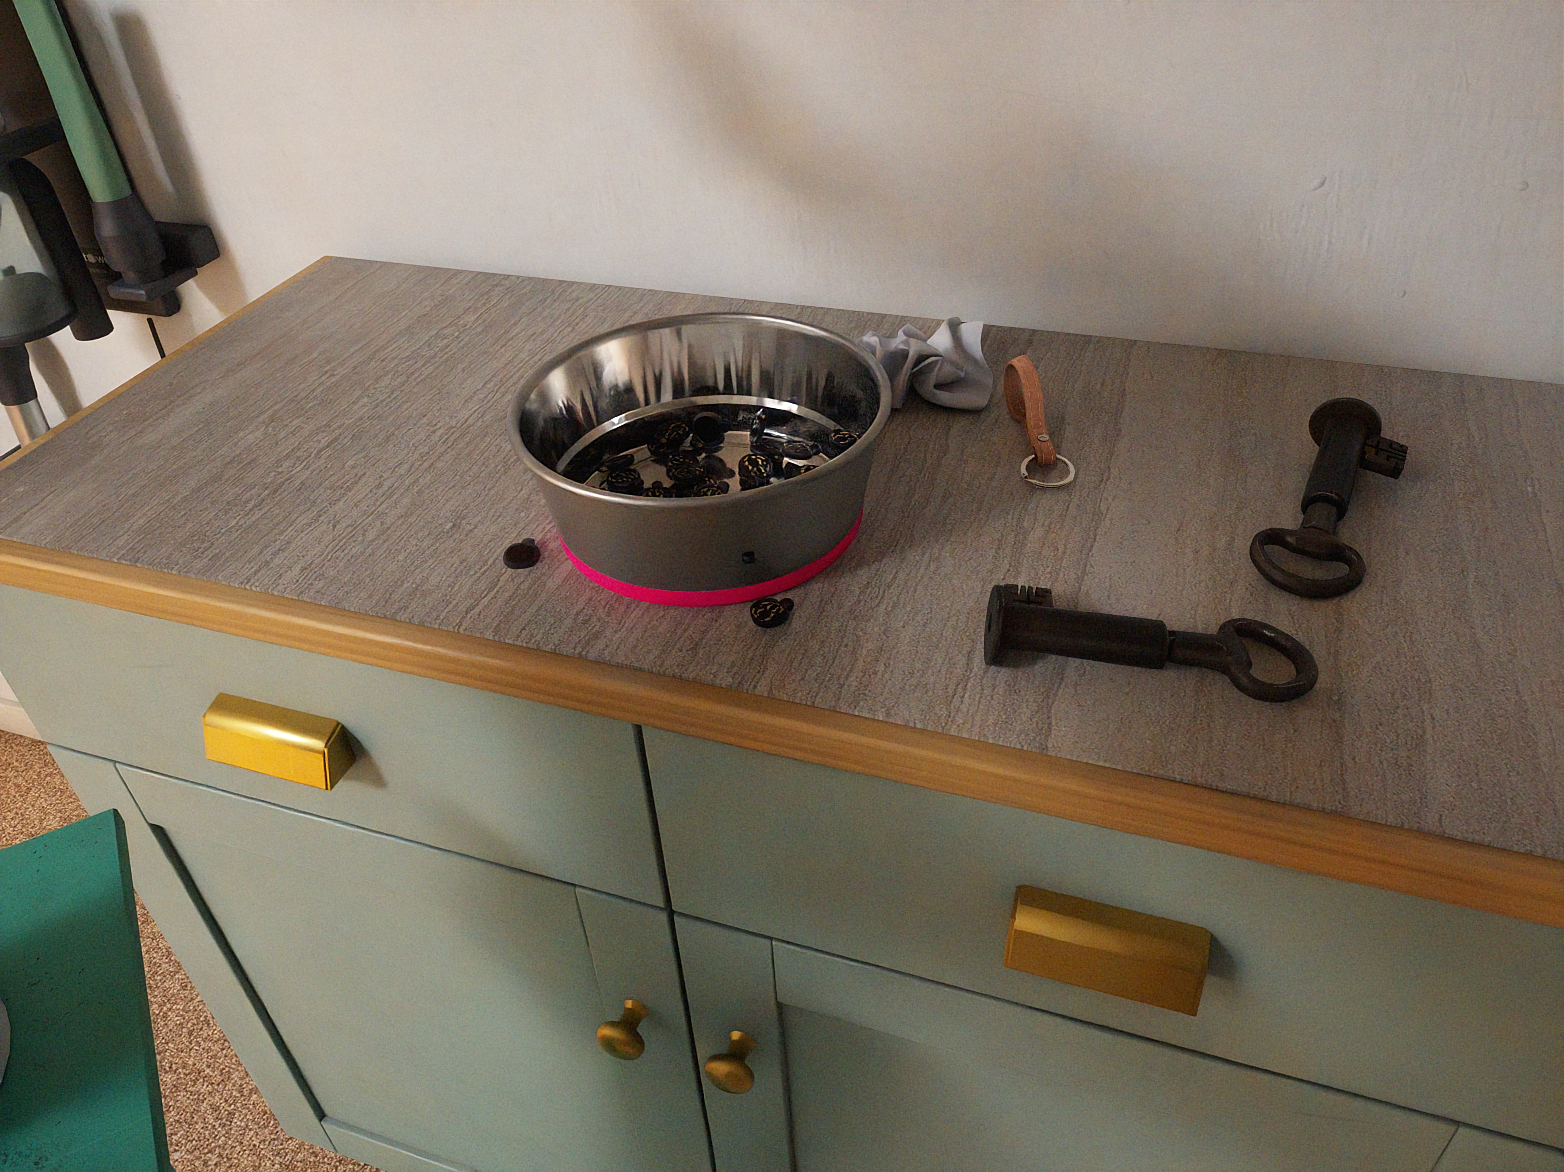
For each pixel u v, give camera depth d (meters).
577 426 0.669
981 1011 0.626
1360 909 0.490
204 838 0.823
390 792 0.690
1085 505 0.643
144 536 0.662
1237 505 0.636
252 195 0.996
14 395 1.184
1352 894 0.487
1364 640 0.546
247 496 0.690
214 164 0.990
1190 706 0.517
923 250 0.828
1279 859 0.475
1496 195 0.690
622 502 0.534
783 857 0.601
